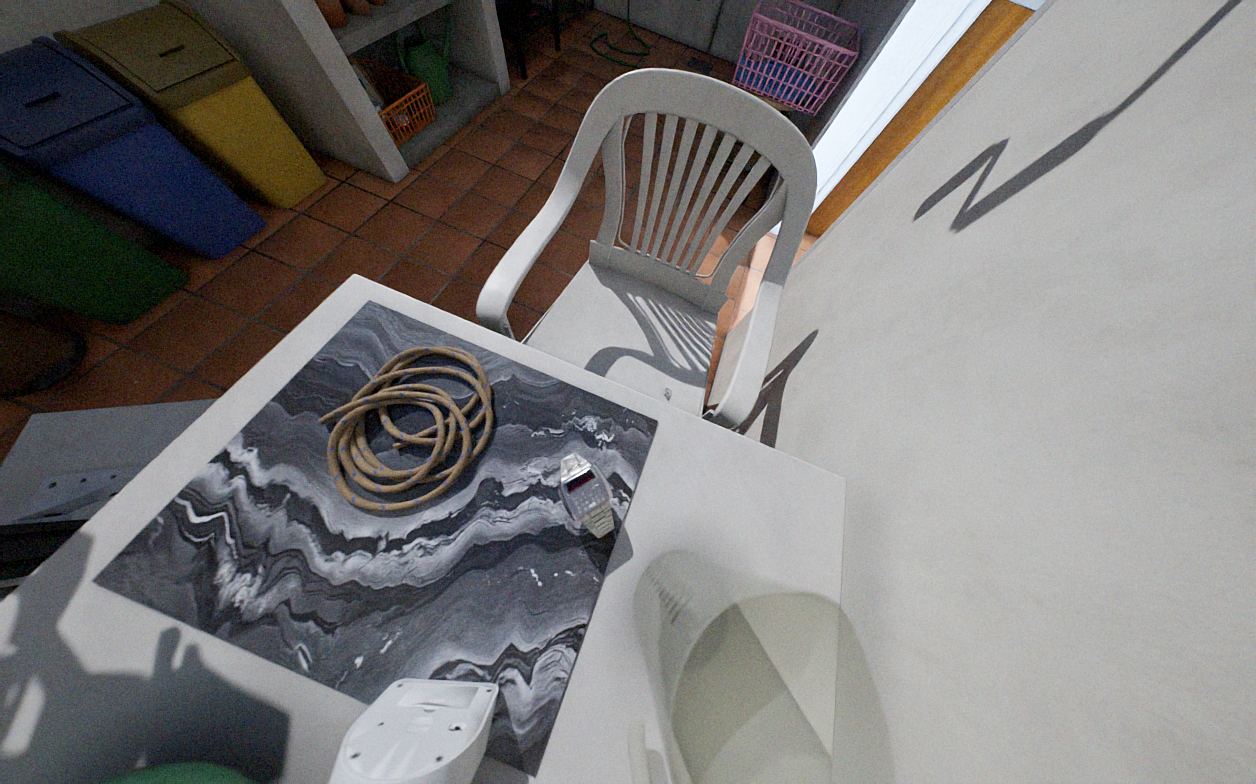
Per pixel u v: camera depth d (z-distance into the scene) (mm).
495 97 1685
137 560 228
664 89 482
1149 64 263
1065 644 186
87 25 822
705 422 346
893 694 256
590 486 252
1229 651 142
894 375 386
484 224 1327
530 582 260
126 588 222
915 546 285
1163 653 157
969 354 308
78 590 220
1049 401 237
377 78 1501
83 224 805
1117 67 285
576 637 249
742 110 473
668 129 526
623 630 258
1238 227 187
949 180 430
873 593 304
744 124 485
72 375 874
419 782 155
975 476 263
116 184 825
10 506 408
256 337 993
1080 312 240
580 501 247
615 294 784
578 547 275
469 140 1528
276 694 214
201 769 171
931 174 471
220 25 969
